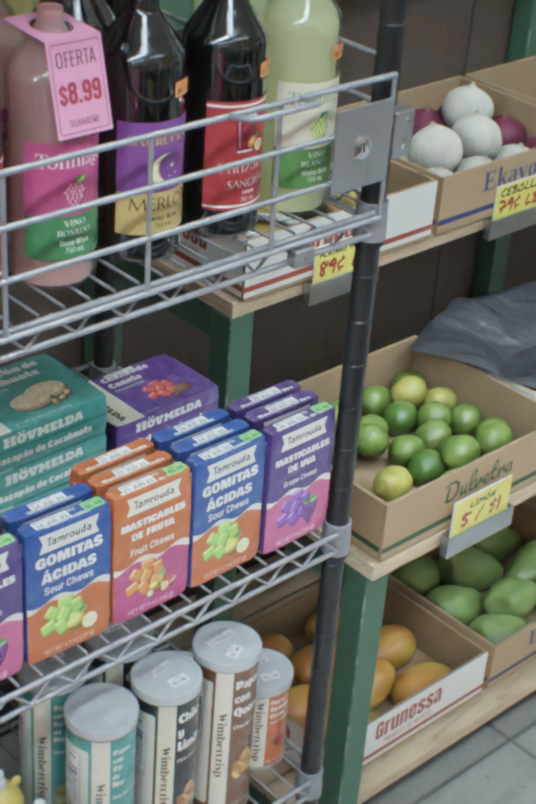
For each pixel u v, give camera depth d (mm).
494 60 2575
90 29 1198
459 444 1978
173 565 1519
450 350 2130
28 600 1398
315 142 1351
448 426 2065
